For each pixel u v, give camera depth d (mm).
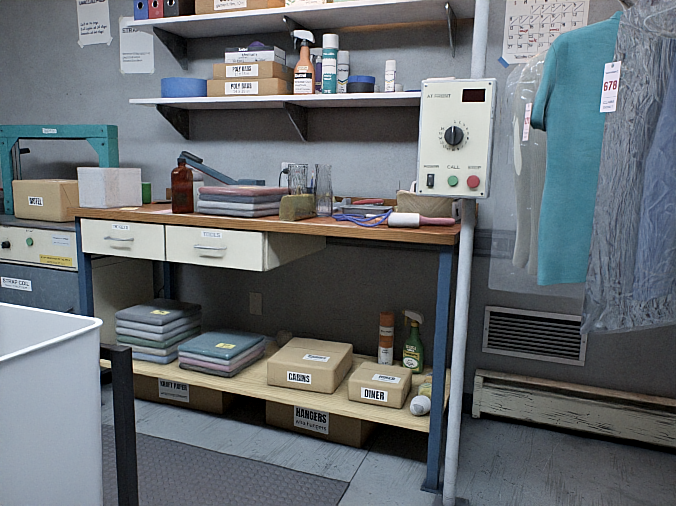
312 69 2167
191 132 2671
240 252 1914
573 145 1162
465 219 1543
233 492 1761
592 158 1163
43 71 2959
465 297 1581
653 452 2089
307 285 2568
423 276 2352
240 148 2585
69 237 2340
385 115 2303
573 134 1159
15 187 2552
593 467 1972
